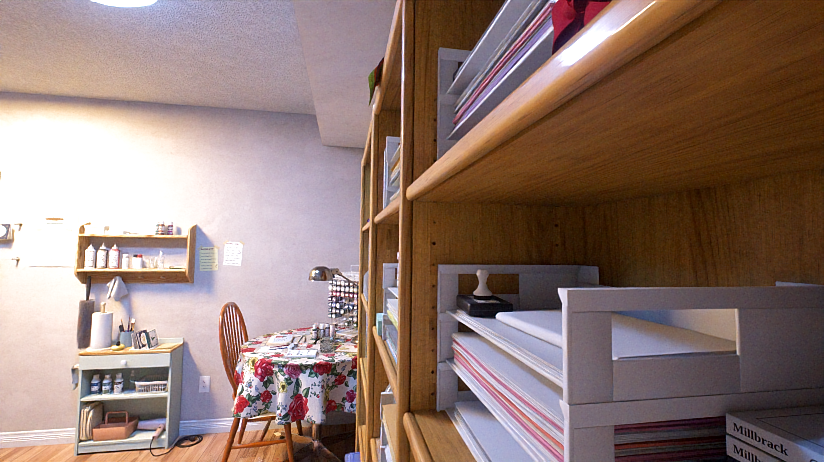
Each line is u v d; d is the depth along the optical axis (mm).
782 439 216
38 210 2636
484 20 610
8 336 2567
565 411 237
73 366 2477
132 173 2760
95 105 2741
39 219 2634
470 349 459
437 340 557
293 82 2431
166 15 1734
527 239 602
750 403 258
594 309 241
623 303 245
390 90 1033
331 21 1349
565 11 192
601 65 143
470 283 581
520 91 199
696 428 285
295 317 2911
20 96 2658
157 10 1698
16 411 2552
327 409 2091
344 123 2472
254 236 2889
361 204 1933
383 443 955
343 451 2528
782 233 340
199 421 2743
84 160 2709
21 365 2571
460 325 575
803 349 270
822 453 199
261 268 2886
